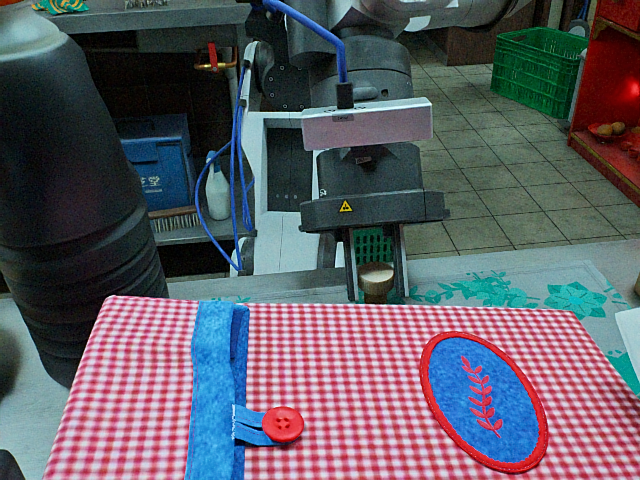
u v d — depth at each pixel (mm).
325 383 332
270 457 287
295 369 339
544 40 3306
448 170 2534
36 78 324
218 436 285
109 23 1425
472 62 3722
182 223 1840
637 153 2385
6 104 320
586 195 2317
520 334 387
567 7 3528
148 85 2133
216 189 1826
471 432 313
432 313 397
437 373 348
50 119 331
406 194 469
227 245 2106
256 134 932
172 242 1807
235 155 2287
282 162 975
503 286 524
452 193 2366
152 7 1451
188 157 1893
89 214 362
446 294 517
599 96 2568
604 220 2161
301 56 468
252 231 933
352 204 471
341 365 346
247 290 533
